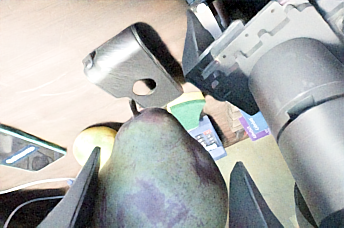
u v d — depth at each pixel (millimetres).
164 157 112
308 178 117
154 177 107
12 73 287
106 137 391
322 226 117
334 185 105
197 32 215
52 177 500
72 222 81
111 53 275
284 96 140
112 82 299
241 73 175
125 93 322
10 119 341
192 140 124
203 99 435
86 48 295
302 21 151
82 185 93
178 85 358
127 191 106
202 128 514
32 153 399
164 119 121
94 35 286
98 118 405
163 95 354
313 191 114
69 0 246
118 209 105
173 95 363
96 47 299
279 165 666
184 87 421
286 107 137
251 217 104
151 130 116
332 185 105
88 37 285
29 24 251
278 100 143
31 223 581
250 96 194
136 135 116
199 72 191
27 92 315
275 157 679
